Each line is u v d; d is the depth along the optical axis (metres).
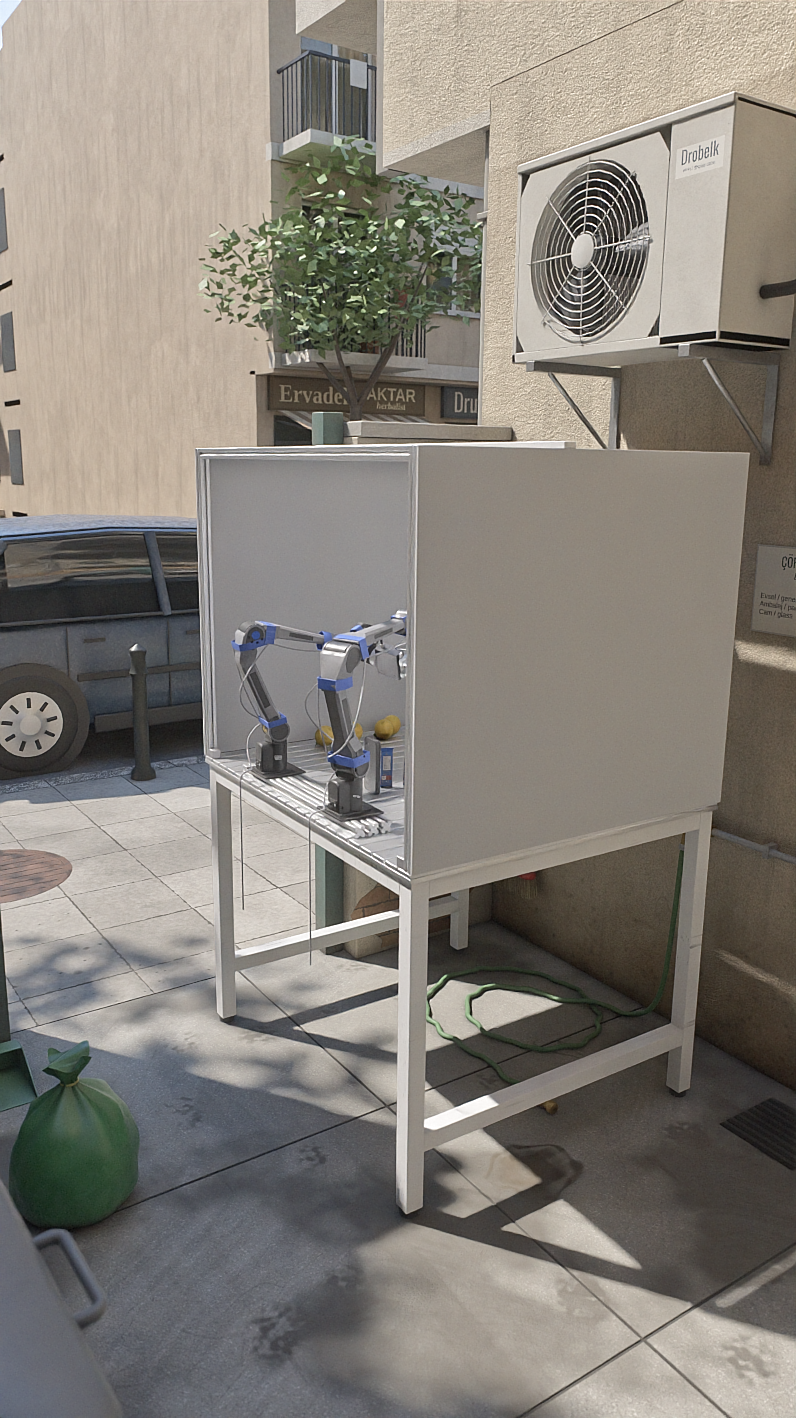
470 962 3.921
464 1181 2.721
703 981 3.382
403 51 4.112
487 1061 3.252
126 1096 3.068
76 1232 2.525
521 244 3.165
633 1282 2.391
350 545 3.450
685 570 2.645
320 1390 2.102
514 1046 3.357
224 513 3.188
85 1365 1.022
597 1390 2.110
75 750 6.309
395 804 2.857
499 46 3.662
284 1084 3.137
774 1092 3.126
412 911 2.394
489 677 2.363
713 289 2.612
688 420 3.173
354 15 4.751
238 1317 2.279
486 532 2.280
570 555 2.425
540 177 3.066
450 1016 3.535
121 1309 2.297
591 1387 2.116
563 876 3.892
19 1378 0.998
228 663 3.292
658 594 2.609
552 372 3.213
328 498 3.372
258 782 3.019
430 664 2.266
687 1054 3.070
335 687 2.540
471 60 3.790
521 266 3.176
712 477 2.634
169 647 6.536
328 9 4.719
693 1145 2.877
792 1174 2.763
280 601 3.349
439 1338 2.231
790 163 2.643
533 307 3.153
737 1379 2.139
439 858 2.386
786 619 2.960
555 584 2.417
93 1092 2.574
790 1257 2.472
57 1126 2.479
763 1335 2.249
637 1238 2.527
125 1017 3.504
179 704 6.668
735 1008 3.285
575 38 3.368
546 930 4.010
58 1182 2.453
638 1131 2.935
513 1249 2.487
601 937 3.758
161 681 6.556
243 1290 2.354
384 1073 3.200
